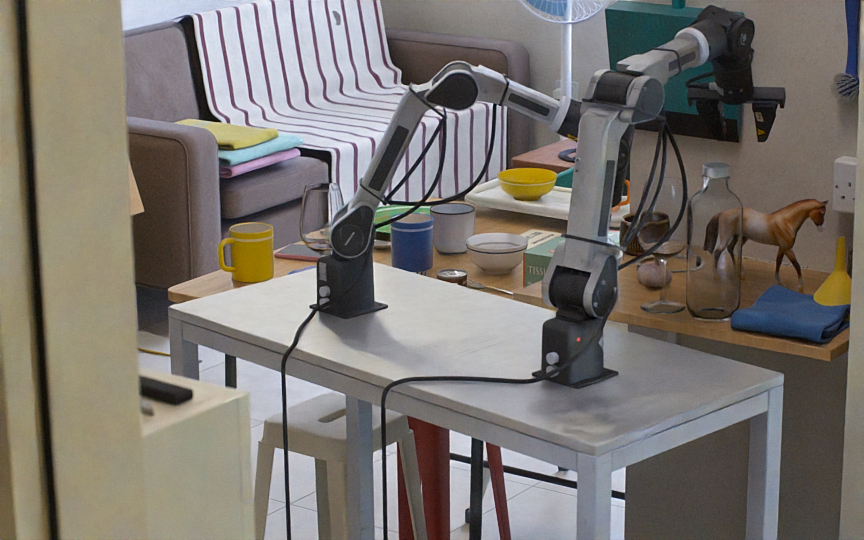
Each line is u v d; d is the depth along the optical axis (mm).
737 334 3372
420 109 3374
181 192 6067
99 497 1814
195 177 6062
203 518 2054
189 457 2024
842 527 3307
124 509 1842
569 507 4988
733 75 3303
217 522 2072
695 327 3413
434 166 6986
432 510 4407
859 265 3190
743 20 3242
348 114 7013
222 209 6215
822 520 3811
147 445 1972
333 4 7275
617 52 3782
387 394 3156
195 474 2034
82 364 1773
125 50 6497
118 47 1752
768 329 3345
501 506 4591
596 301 3078
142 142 6105
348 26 7335
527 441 2966
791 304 3441
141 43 6563
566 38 7014
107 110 1753
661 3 3761
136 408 1836
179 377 2130
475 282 4071
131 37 6556
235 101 6874
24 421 1727
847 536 3305
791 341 3329
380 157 3395
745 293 3578
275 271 4177
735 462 3888
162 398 2051
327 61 7240
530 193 4518
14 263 1692
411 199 6911
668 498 3989
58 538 1763
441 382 3125
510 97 3372
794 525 3847
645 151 3848
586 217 3086
